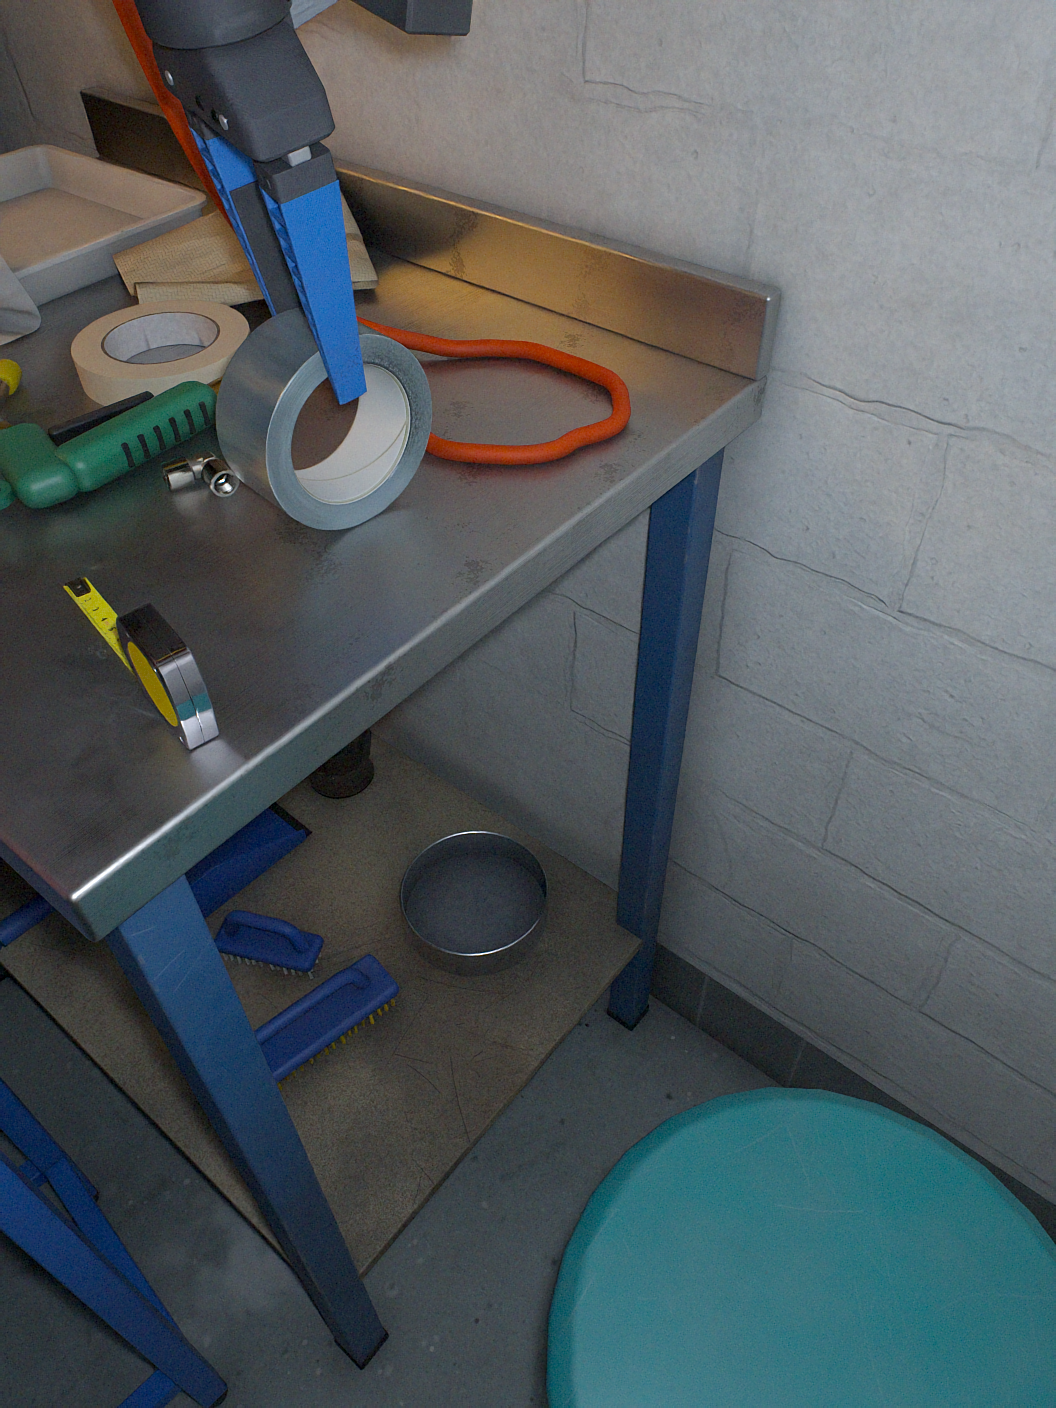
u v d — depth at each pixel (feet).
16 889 4.037
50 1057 4.304
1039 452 2.048
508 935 3.850
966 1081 3.373
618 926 3.887
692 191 2.211
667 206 2.269
